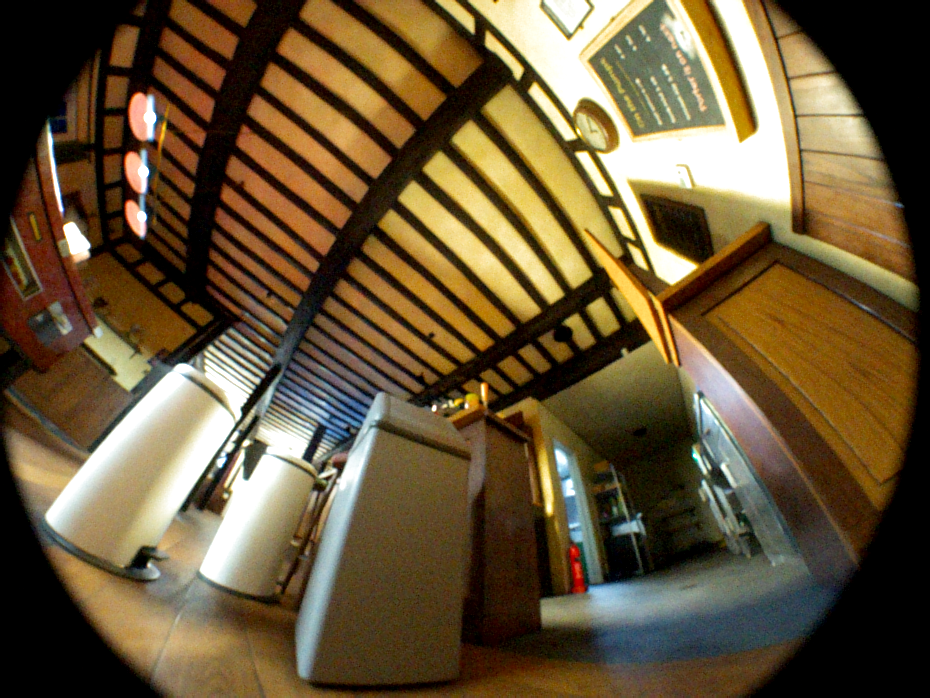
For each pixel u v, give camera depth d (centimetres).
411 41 132.3
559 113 137.3
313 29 115.6
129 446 32.2
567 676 26.1
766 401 38.6
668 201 104.0
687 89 44.3
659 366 303.9
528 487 119.5
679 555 311.5
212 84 131.1
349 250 241.0
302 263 280.7
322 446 648.6
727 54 24.2
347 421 526.3
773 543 42.5
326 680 18.9
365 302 315.6
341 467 115.5
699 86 39.6
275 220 239.8
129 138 129.4
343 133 186.0
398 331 344.1
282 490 77.1
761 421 39.4
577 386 338.6
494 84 139.5
